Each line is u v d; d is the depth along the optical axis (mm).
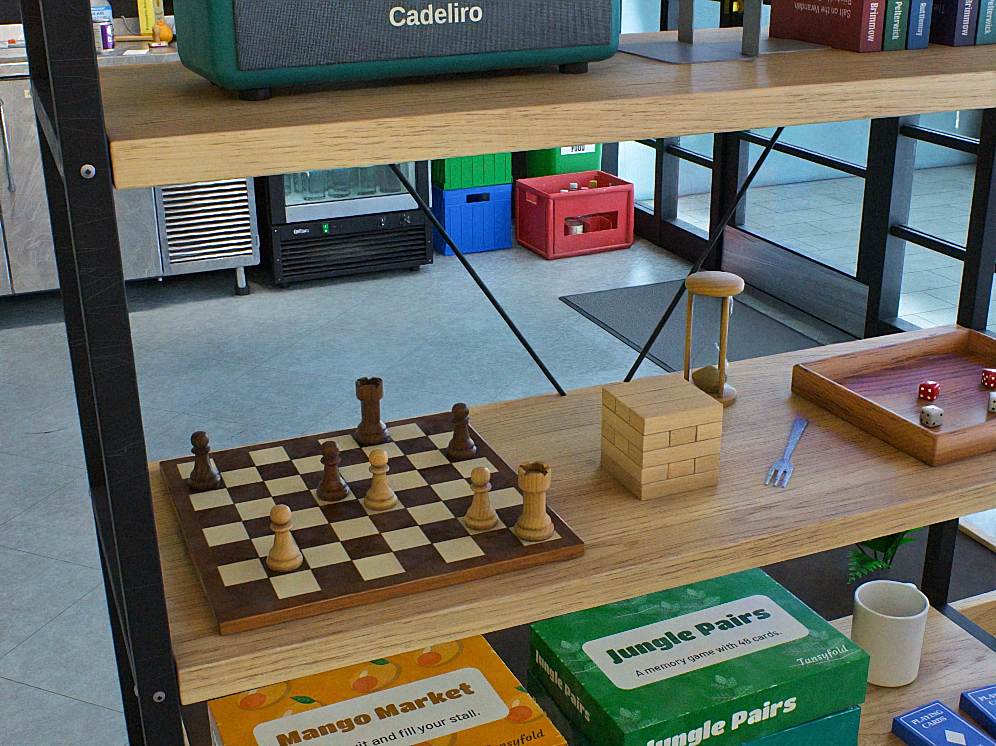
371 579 895
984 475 1064
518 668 1543
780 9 1089
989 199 1359
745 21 977
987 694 1346
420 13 817
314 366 3881
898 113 883
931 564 1540
